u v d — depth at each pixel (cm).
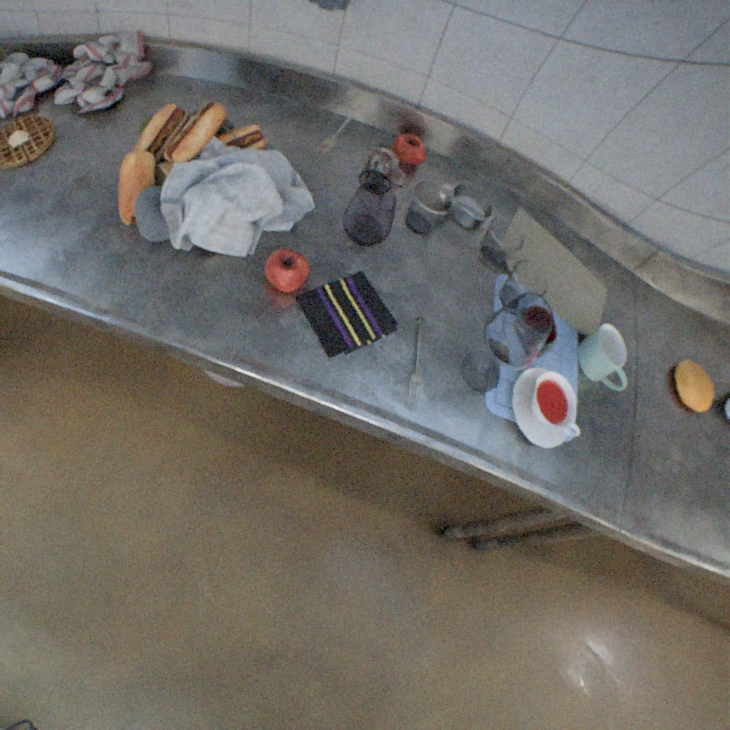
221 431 174.3
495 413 81.8
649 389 83.5
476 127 88.1
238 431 174.3
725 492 76.9
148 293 87.9
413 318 86.7
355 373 84.0
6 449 172.9
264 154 89.6
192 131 84.5
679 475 78.1
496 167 92.3
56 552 163.9
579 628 151.9
